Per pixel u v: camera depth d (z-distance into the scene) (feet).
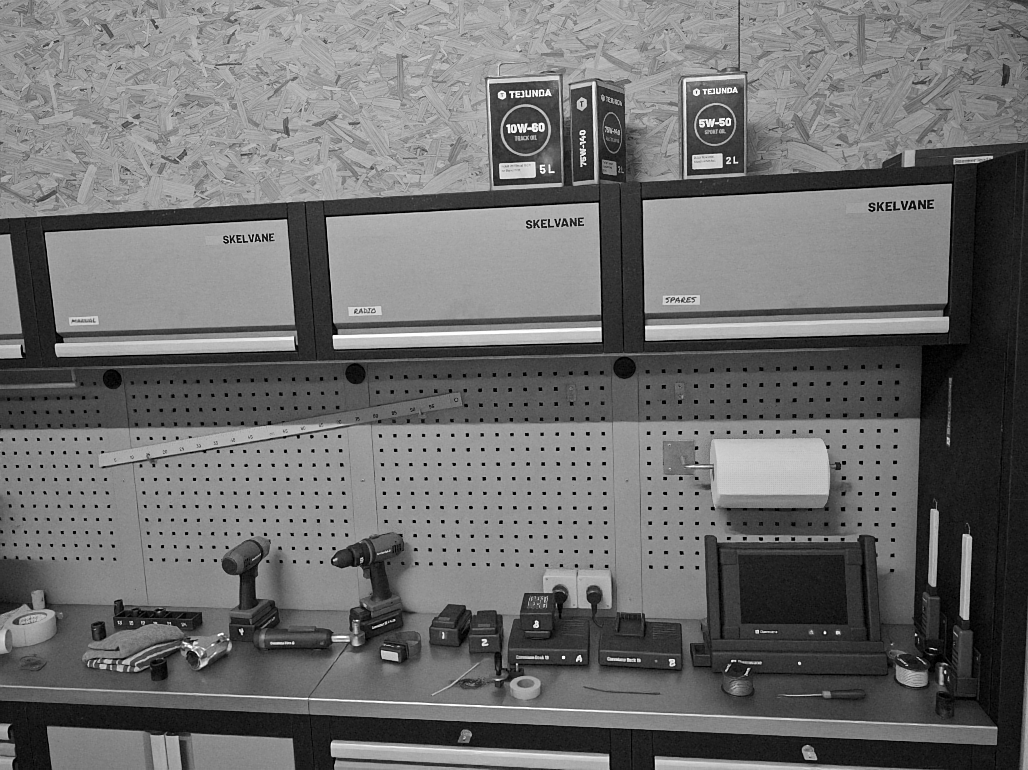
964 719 4.929
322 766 5.574
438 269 5.554
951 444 5.428
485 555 6.668
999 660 4.806
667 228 5.289
